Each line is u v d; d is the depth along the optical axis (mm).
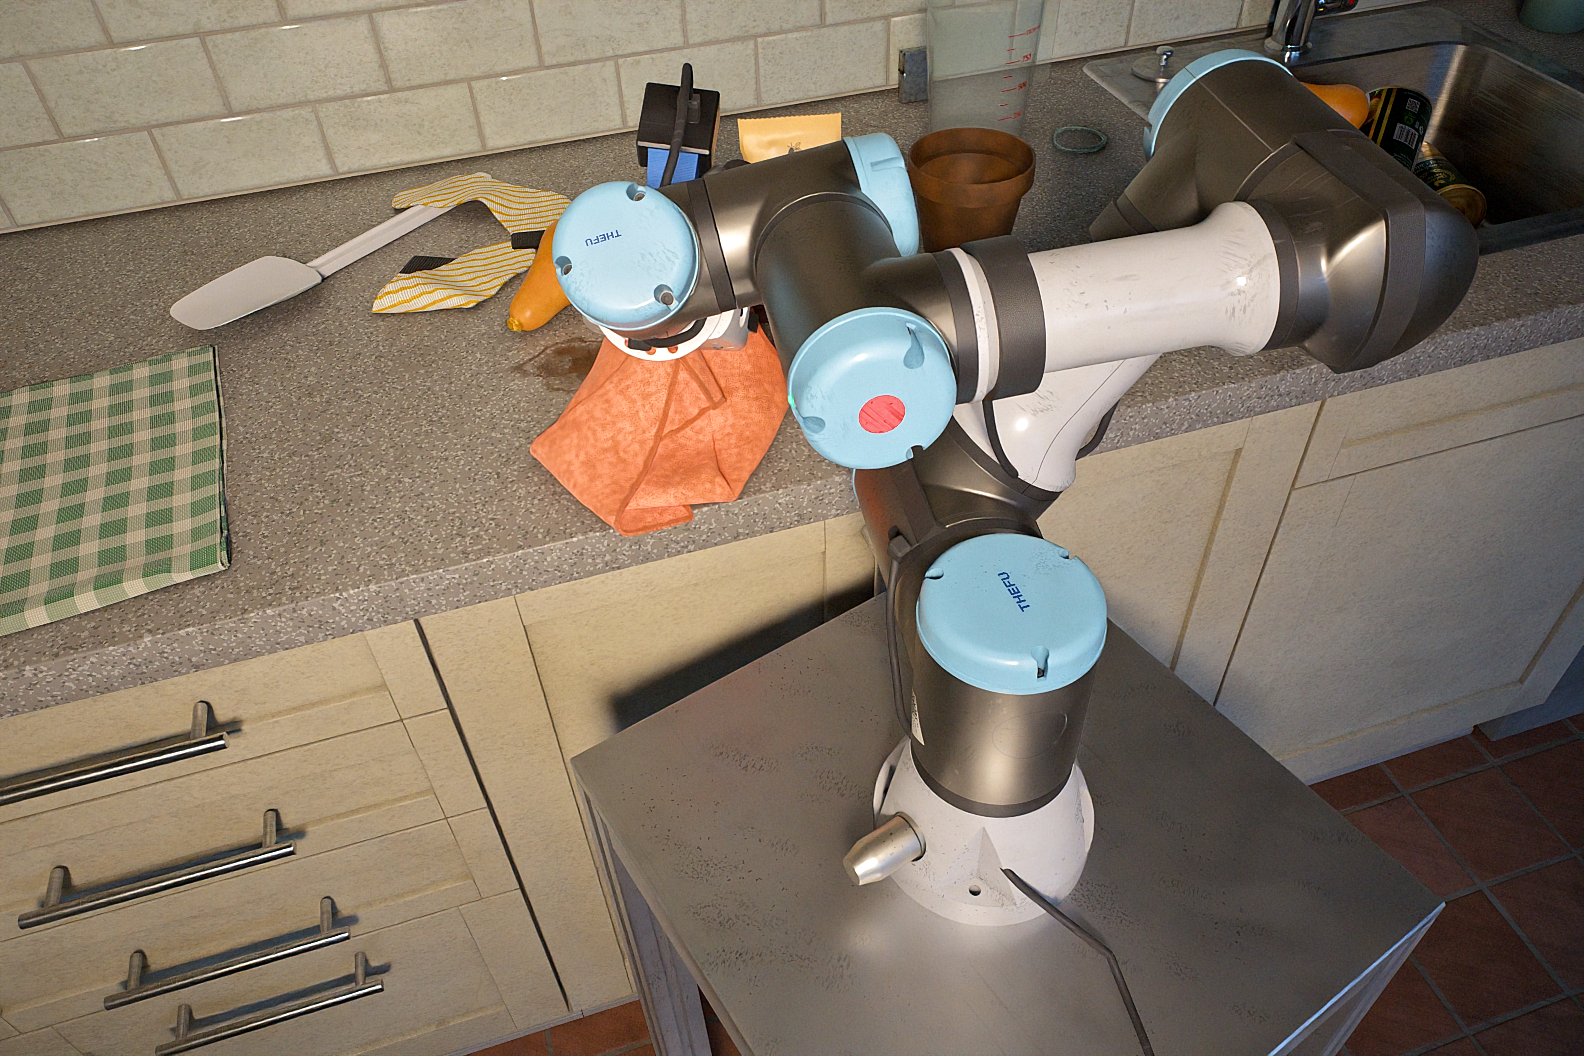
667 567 881
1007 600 536
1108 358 461
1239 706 1313
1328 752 1468
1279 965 615
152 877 934
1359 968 612
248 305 973
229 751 867
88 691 737
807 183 496
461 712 917
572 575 801
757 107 1266
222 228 1112
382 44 1105
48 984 996
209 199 1158
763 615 965
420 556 771
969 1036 592
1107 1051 585
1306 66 1316
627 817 693
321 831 961
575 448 806
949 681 537
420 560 769
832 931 636
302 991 1123
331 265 1036
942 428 438
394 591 761
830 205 480
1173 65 1302
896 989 611
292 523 799
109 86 1057
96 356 957
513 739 959
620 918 847
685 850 676
